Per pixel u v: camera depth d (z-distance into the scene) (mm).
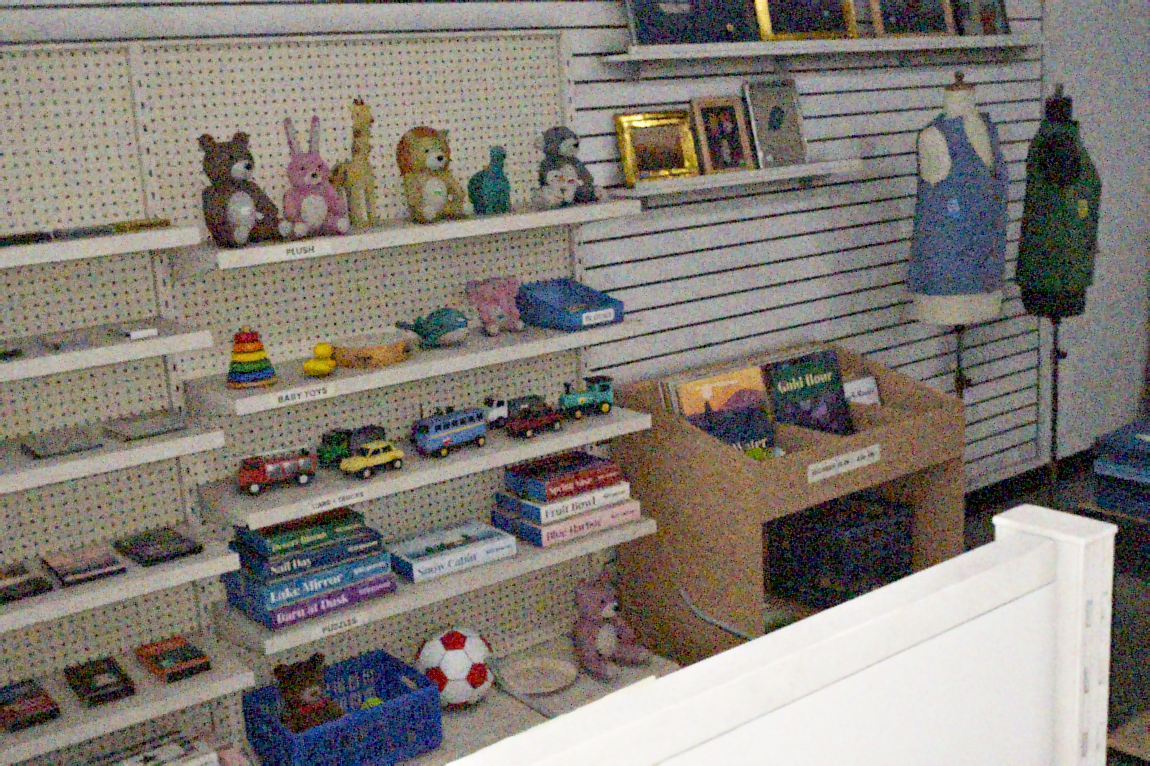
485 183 3290
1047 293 4692
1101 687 945
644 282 3991
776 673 755
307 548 3072
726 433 3792
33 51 2799
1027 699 922
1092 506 2923
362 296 3363
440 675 3387
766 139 4156
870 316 4649
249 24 3130
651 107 3916
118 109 2926
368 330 3387
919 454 3907
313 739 3053
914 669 835
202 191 2894
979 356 5074
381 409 3442
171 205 3029
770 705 756
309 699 3190
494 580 3330
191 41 2979
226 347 3158
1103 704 950
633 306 3977
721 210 4144
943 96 4735
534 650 3827
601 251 3874
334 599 3096
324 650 3434
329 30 3257
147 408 3059
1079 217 4627
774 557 4202
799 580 4131
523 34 3523
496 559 3389
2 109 2777
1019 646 906
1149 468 2789
